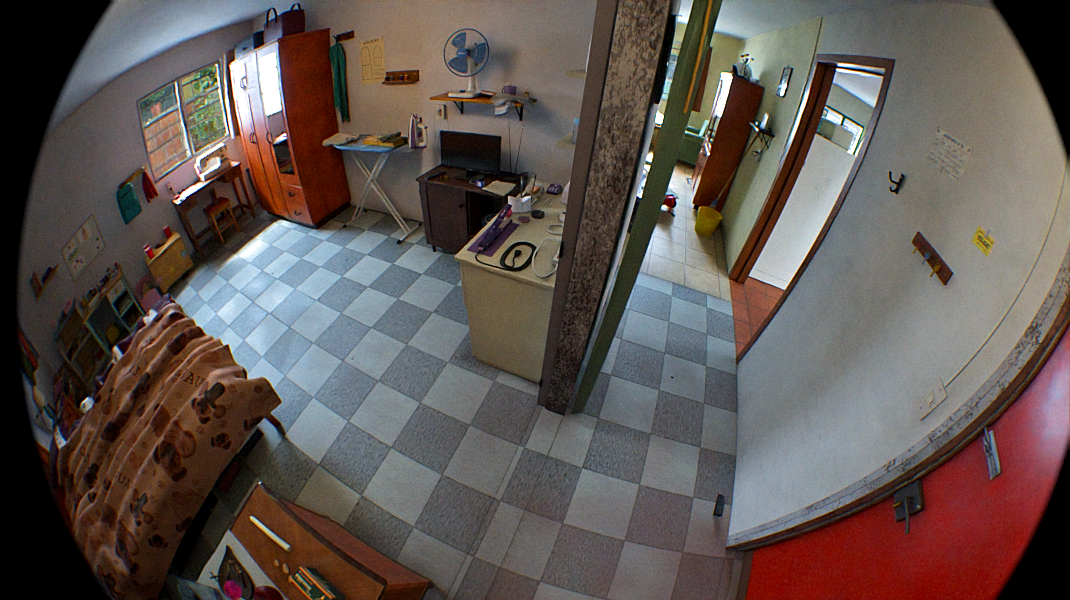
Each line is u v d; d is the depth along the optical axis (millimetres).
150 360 831
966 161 336
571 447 1564
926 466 406
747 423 1591
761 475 1228
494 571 1083
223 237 2497
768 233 2336
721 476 1471
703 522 1288
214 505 875
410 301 2156
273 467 1179
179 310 1165
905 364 605
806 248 2388
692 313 2368
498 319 1559
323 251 2454
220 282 2023
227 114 2084
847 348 946
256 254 2343
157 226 1663
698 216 3202
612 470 1488
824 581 571
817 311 1241
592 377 1395
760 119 2591
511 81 1820
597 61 628
